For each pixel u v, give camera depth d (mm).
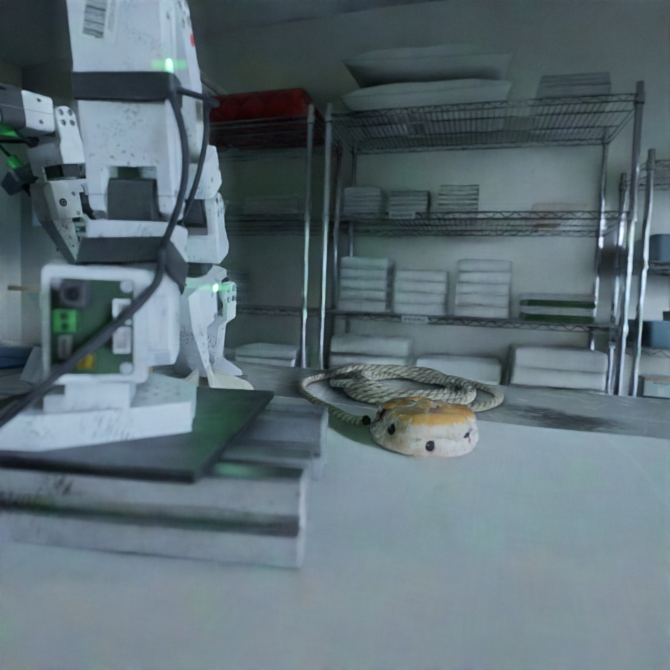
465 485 289
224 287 412
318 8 2188
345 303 1978
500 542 221
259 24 2340
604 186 1911
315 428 282
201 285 376
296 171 2348
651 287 1915
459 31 2072
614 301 1929
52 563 187
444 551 211
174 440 214
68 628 151
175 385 267
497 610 170
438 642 153
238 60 2403
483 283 1815
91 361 186
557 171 1993
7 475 196
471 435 348
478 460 336
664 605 174
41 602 163
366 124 1948
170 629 154
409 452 338
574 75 1608
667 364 1915
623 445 383
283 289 2411
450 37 2085
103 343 194
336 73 2253
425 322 1742
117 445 203
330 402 501
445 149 2117
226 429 235
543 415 481
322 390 571
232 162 2451
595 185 1952
